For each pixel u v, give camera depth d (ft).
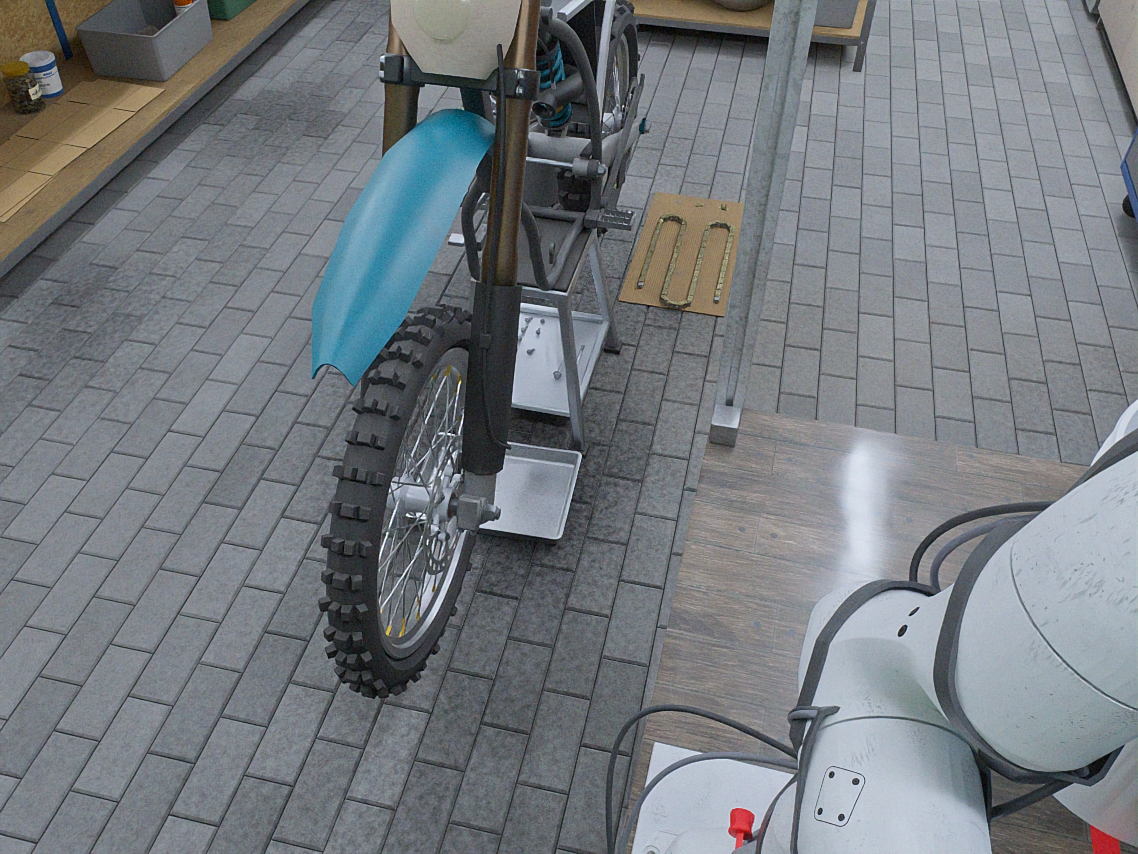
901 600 2.044
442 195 4.688
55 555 7.211
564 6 6.710
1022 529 1.653
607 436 8.131
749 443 4.300
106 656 6.604
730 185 10.973
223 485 7.716
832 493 4.094
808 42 3.159
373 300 4.297
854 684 1.986
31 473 7.791
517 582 7.064
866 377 8.680
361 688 5.267
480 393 5.502
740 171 11.190
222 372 8.667
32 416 8.254
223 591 6.993
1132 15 12.405
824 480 4.146
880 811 1.806
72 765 6.052
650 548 7.296
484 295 5.339
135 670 6.529
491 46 4.884
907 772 1.849
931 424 8.255
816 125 11.986
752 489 4.107
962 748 1.928
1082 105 12.408
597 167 7.321
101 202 10.640
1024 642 1.543
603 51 7.187
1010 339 9.067
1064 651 1.491
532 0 4.907
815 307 9.395
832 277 9.744
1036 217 10.550
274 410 8.327
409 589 7.012
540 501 7.601
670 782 3.160
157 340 8.979
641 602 6.950
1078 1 14.824
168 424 8.197
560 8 6.685
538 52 6.831
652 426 8.220
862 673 1.971
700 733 3.316
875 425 8.244
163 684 6.458
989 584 1.634
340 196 10.776
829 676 2.052
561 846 5.726
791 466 4.203
